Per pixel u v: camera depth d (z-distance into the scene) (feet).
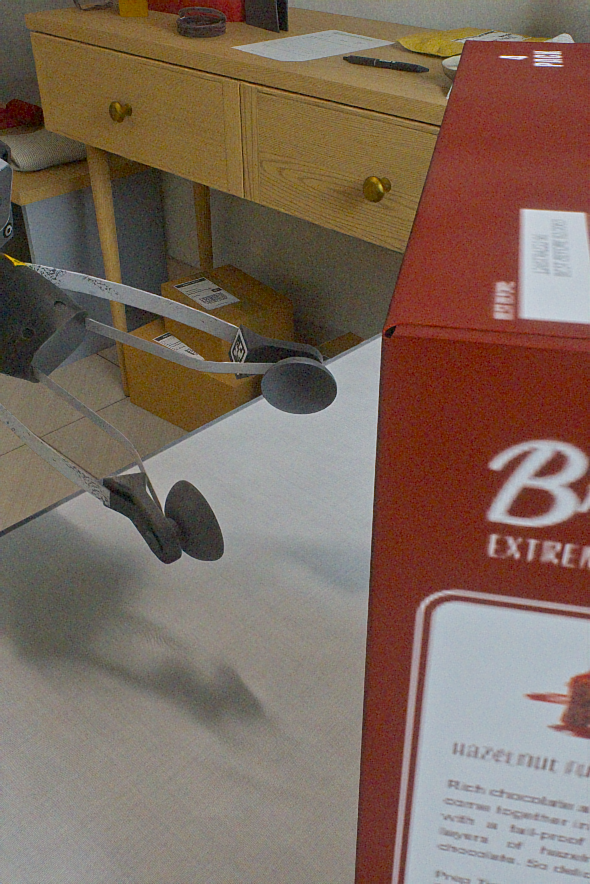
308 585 1.590
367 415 2.046
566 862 0.567
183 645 1.477
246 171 4.495
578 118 0.662
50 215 6.573
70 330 1.520
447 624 0.476
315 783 1.262
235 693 1.394
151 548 1.320
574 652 0.468
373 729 0.536
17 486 5.892
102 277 7.121
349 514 1.752
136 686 1.408
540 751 0.515
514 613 0.462
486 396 0.395
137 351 6.375
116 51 4.880
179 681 1.415
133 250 7.234
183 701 1.382
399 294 0.418
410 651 0.493
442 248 0.464
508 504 0.425
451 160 0.584
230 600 1.561
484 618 0.468
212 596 1.570
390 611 0.479
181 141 4.763
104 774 1.278
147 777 1.273
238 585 1.592
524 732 0.510
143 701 1.383
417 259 0.452
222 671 1.430
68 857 1.177
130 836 1.200
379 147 3.837
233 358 1.594
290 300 6.041
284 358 1.573
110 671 1.433
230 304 6.000
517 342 0.381
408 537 0.449
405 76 3.956
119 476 1.330
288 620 1.520
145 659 1.453
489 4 4.620
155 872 1.159
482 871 0.591
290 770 1.280
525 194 0.529
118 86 4.956
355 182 4.013
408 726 0.527
